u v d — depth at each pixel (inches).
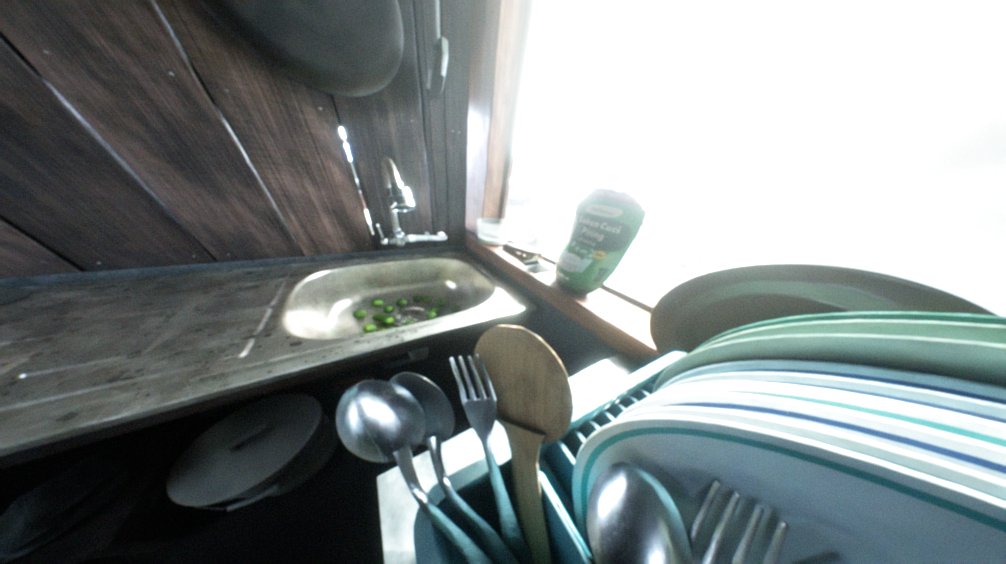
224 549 19.44
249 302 14.99
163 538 18.46
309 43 12.57
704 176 166.71
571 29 26.94
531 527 4.93
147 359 10.36
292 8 11.61
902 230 13.36
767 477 3.19
